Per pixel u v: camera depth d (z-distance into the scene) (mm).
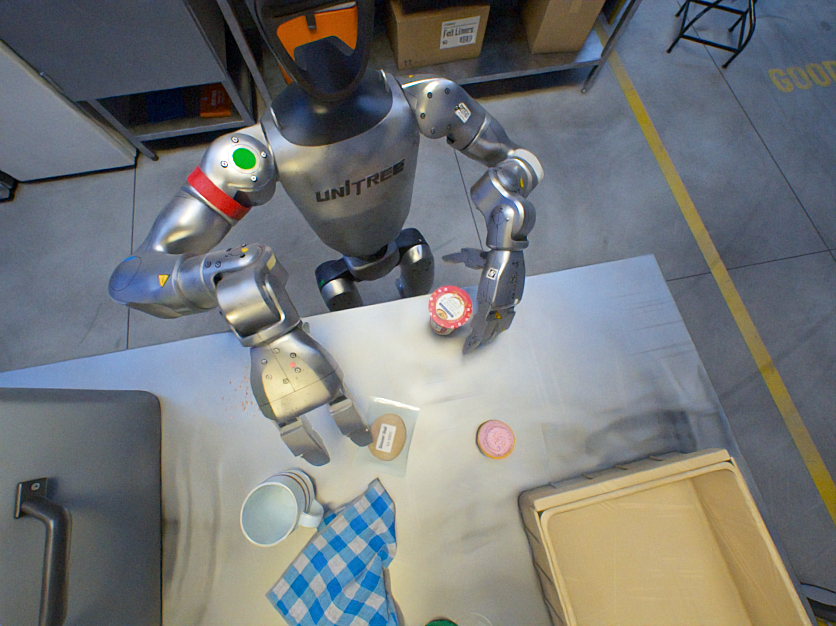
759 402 1384
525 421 541
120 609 406
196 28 1145
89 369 560
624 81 1880
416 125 413
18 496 325
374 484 505
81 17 1056
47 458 361
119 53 1171
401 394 552
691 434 537
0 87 1209
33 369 560
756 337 1462
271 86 1595
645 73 1899
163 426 535
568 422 541
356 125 376
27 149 1461
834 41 1980
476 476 517
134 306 332
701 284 1532
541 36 1583
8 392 346
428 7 1442
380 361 567
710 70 1908
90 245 1570
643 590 465
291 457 523
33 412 357
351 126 374
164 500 505
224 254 307
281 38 1390
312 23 1354
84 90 1265
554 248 1580
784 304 1507
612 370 565
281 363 291
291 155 377
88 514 392
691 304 1504
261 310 275
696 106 1832
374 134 389
